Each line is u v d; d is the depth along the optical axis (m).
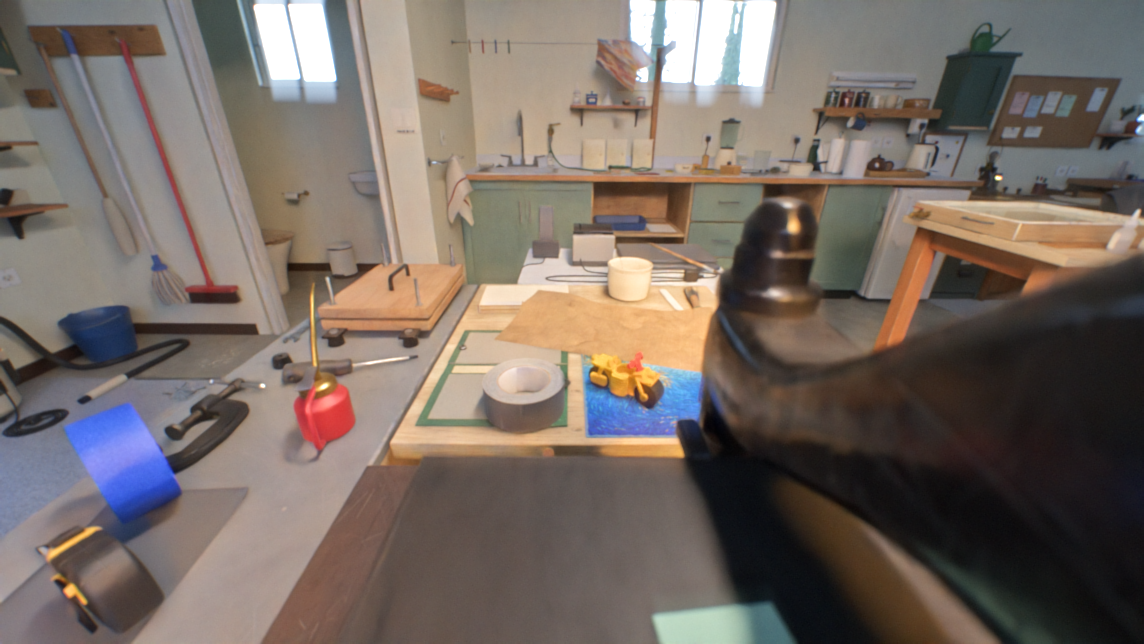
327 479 0.495
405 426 0.586
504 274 2.951
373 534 0.406
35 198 2.020
